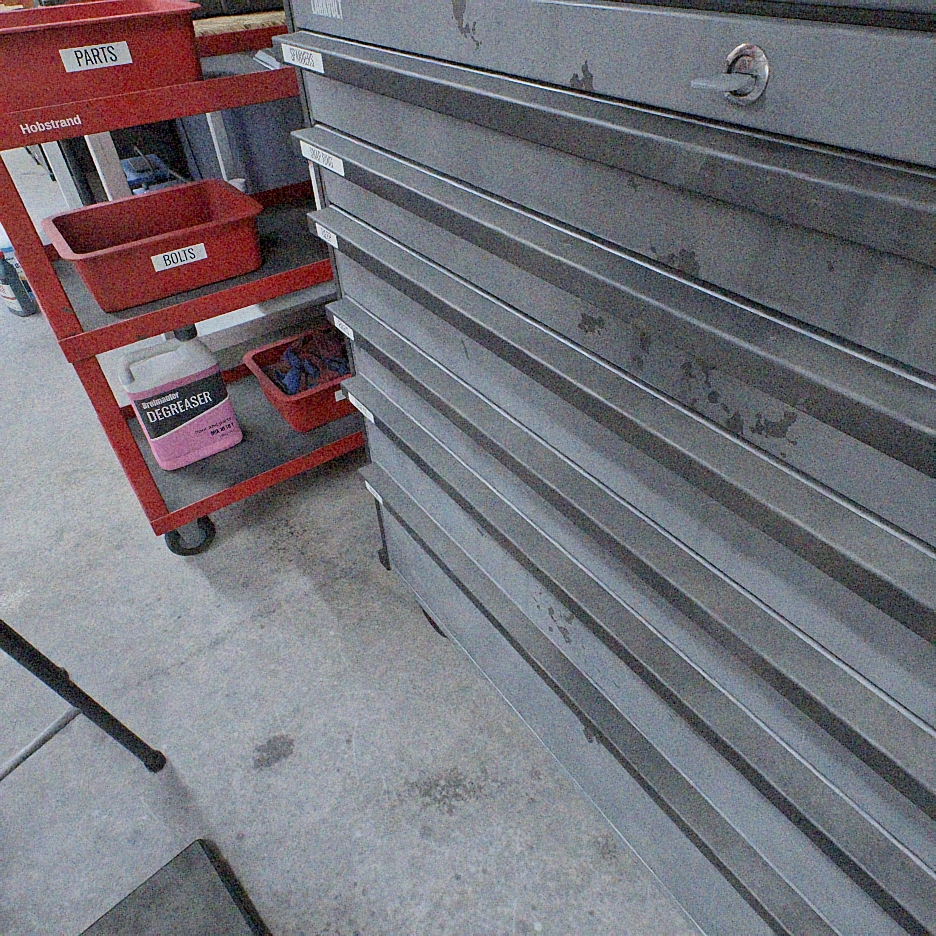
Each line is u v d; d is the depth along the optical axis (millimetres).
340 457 1648
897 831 422
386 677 1176
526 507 652
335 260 789
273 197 1508
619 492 516
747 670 478
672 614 525
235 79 958
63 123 868
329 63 550
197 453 1429
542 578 620
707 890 672
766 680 419
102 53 940
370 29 534
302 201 1527
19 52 888
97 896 932
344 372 1487
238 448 1471
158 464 1440
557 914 893
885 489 332
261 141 2348
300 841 976
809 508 355
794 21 284
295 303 1811
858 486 343
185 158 3267
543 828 976
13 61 889
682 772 619
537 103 380
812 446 356
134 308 1148
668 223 373
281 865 953
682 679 523
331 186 715
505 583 771
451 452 748
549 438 566
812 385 308
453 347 639
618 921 884
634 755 634
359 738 1093
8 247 2276
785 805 457
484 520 673
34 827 1006
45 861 970
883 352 305
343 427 1515
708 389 399
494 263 527
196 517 1310
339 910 907
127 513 1525
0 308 2360
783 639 421
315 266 1183
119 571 1392
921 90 252
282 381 1467
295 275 1169
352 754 1073
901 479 323
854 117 275
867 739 371
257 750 1084
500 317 529
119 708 1152
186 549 1390
